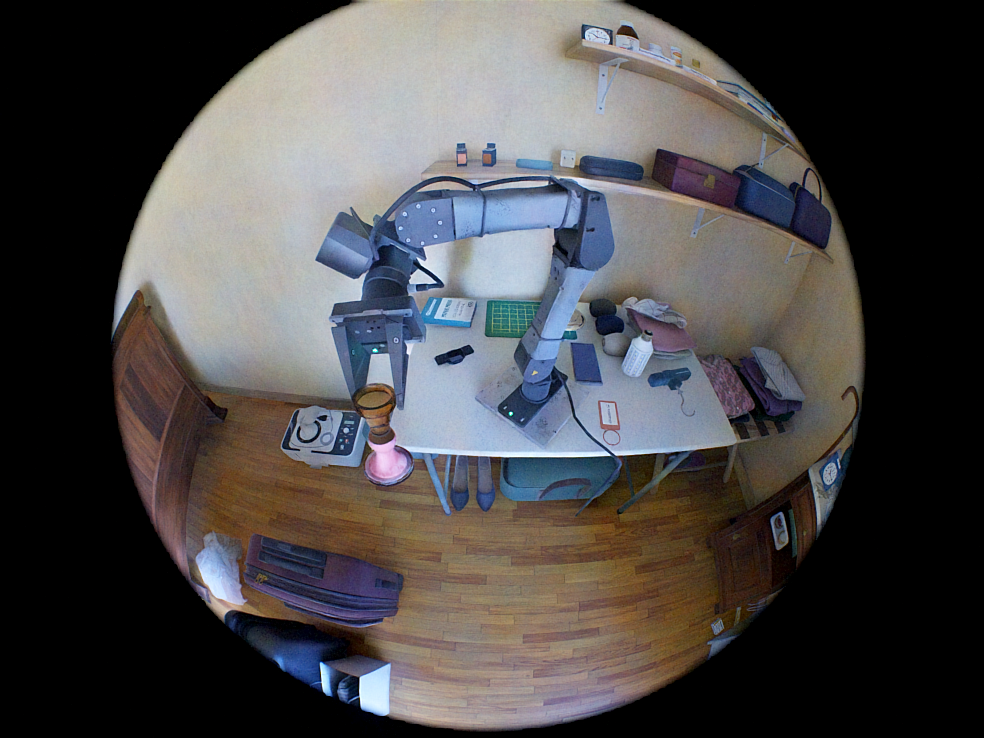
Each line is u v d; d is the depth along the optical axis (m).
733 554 0.773
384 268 0.348
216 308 1.054
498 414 0.653
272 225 0.808
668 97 0.513
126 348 0.625
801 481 0.540
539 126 0.627
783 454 0.892
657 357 0.786
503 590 0.927
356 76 0.515
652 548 1.003
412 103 0.586
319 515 1.096
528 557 1.021
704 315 1.009
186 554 0.672
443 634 0.794
